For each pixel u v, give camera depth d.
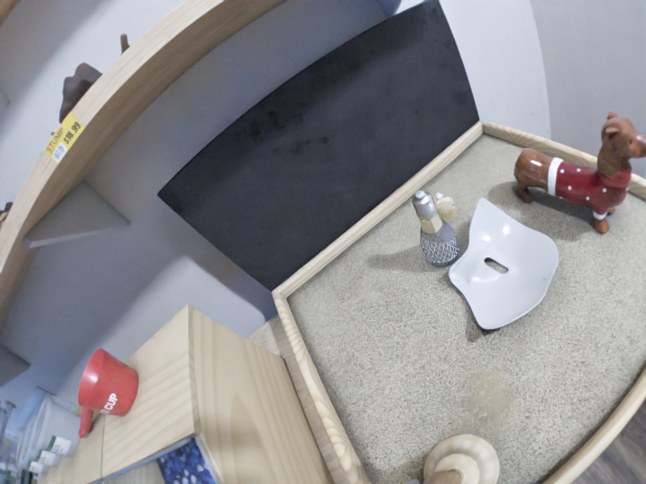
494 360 0.260
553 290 0.263
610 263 0.229
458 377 0.273
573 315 0.230
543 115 0.712
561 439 0.161
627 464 0.334
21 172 0.294
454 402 0.256
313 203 0.464
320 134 0.408
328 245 0.520
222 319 0.620
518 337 0.259
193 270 0.530
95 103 0.159
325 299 0.466
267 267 0.492
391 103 0.423
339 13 0.388
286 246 0.485
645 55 0.278
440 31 0.381
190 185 0.370
